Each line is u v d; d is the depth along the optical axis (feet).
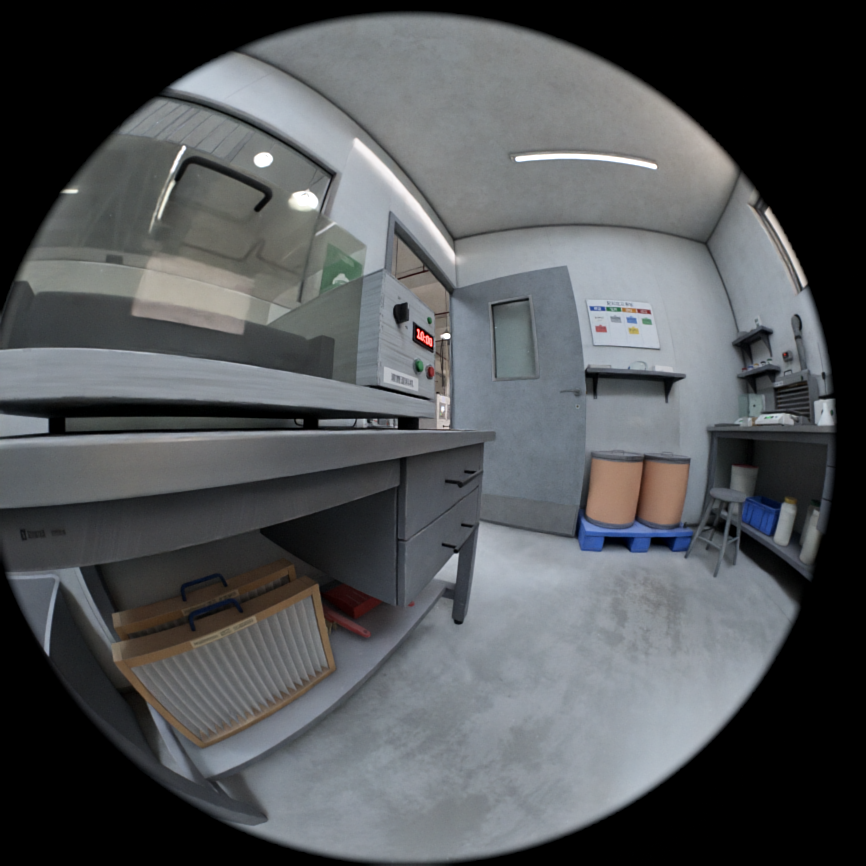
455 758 0.740
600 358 5.046
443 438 1.298
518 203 4.603
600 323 4.897
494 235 6.143
